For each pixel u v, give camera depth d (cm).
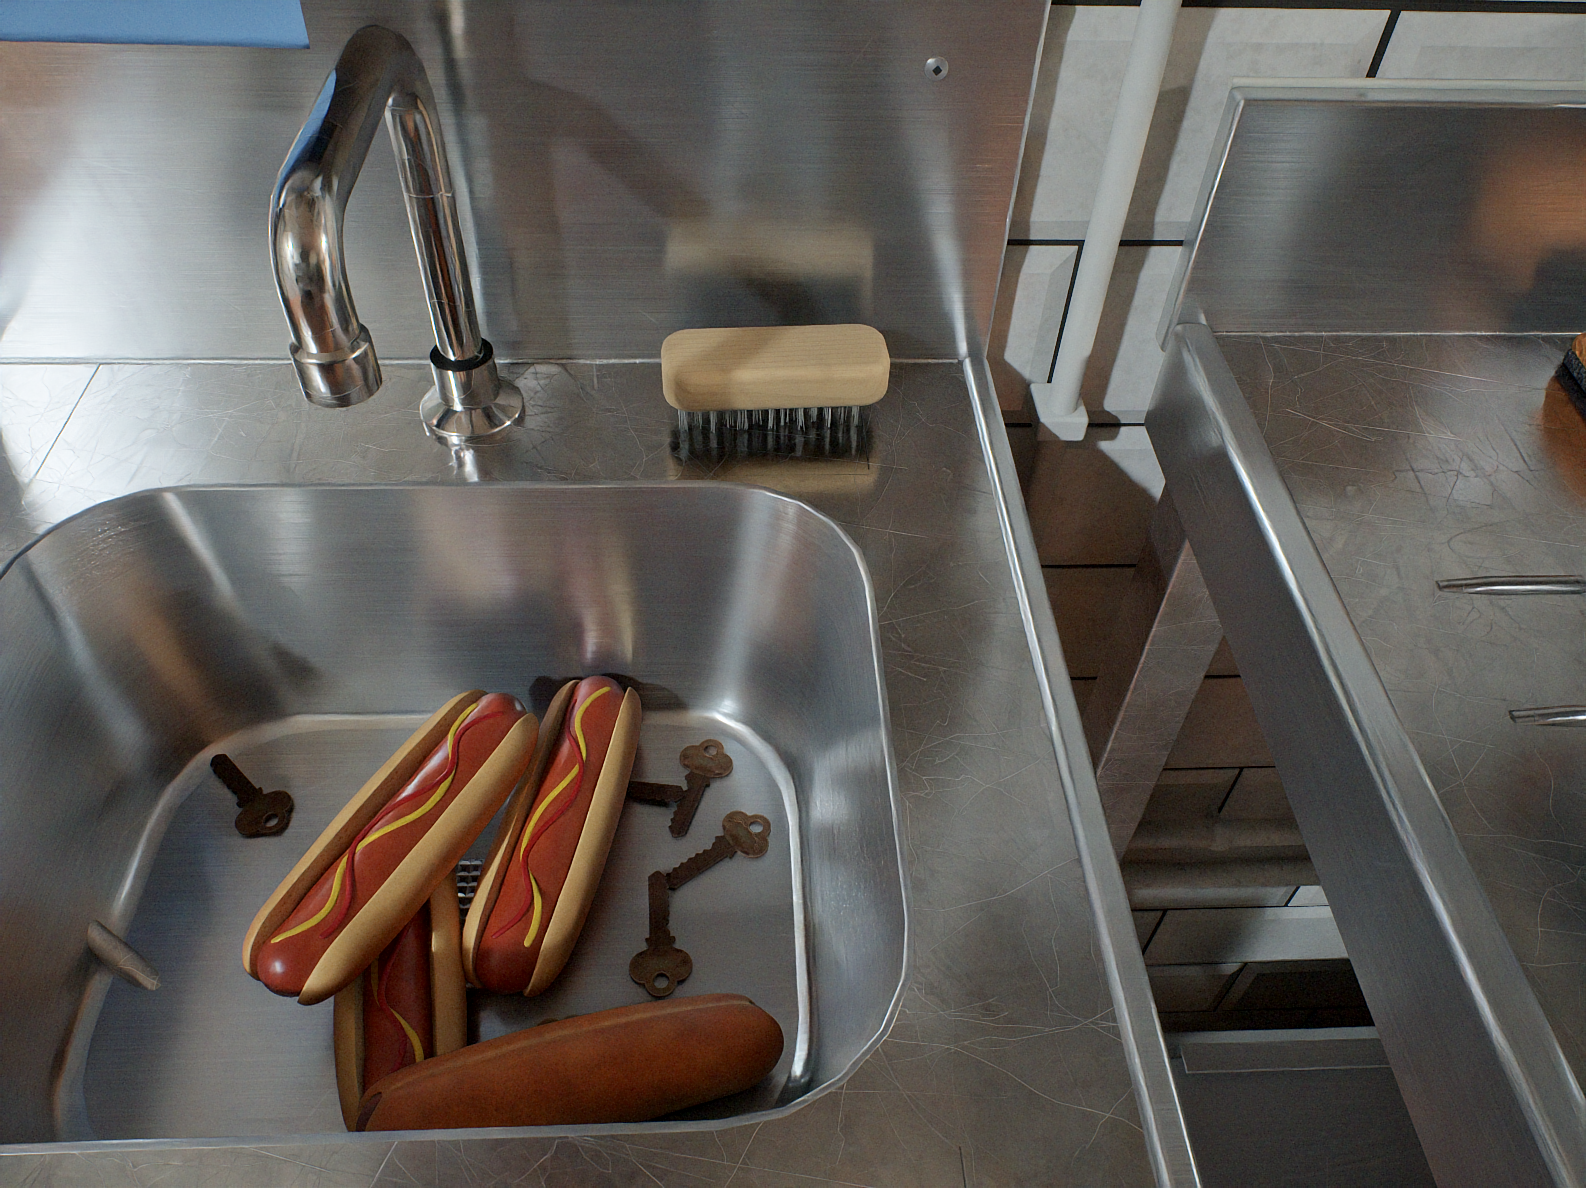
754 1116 31.9
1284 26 46.3
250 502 48.3
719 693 55.8
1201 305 53.3
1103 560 68.0
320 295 31.0
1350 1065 86.5
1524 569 44.6
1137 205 51.4
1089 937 35.7
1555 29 46.9
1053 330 56.4
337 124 32.5
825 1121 31.8
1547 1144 29.8
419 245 45.0
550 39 43.8
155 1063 44.9
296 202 30.3
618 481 48.8
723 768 54.4
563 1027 41.9
